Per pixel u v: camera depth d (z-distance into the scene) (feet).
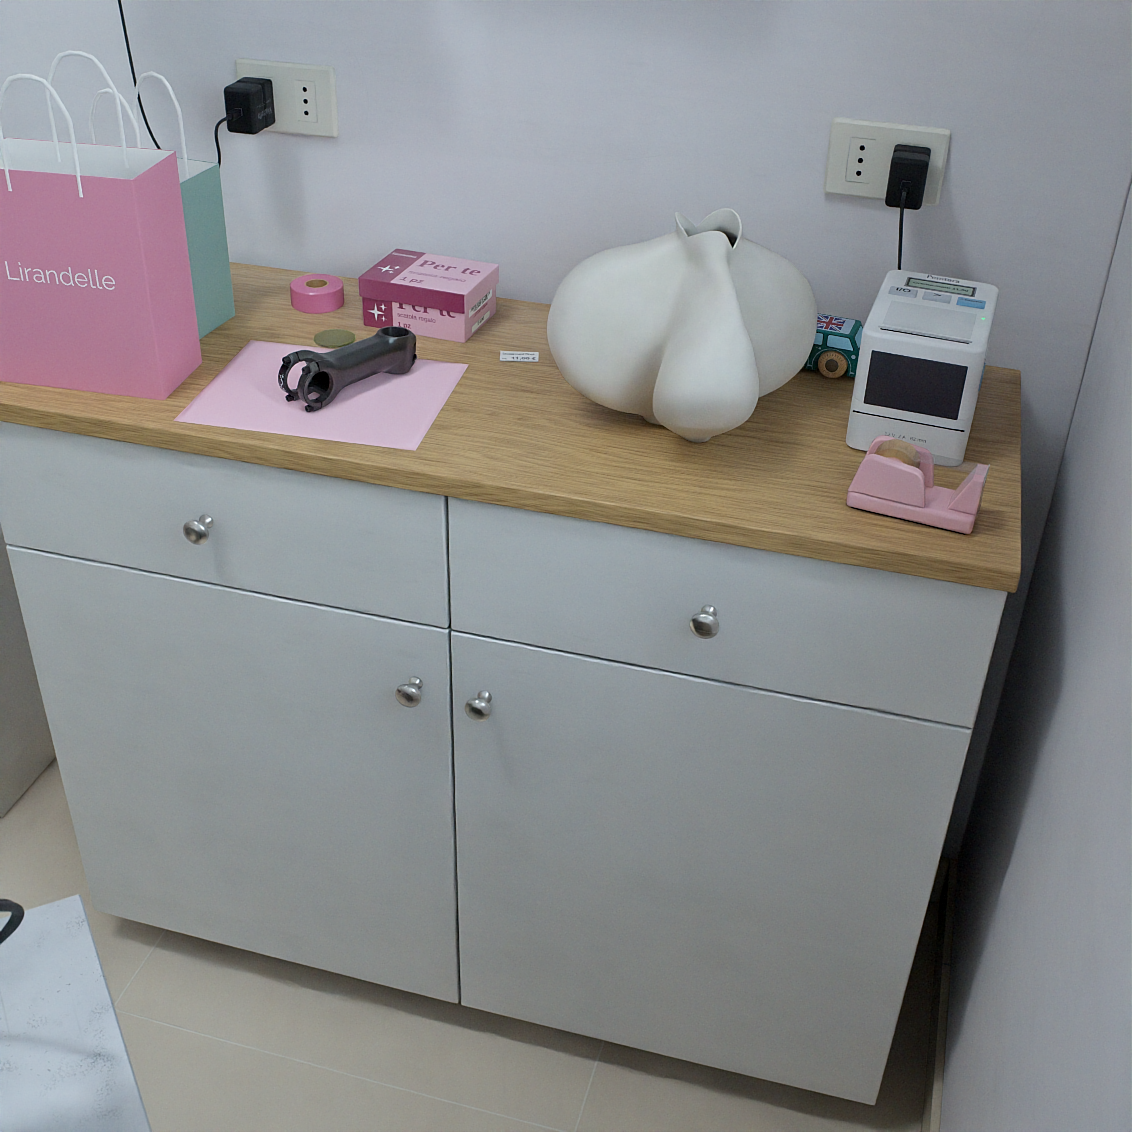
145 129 5.213
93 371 4.365
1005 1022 3.927
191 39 4.965
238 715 4.840
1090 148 4.335
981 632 3.838
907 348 3.986
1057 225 4.492
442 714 4.568
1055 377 4.770
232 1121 5.150
